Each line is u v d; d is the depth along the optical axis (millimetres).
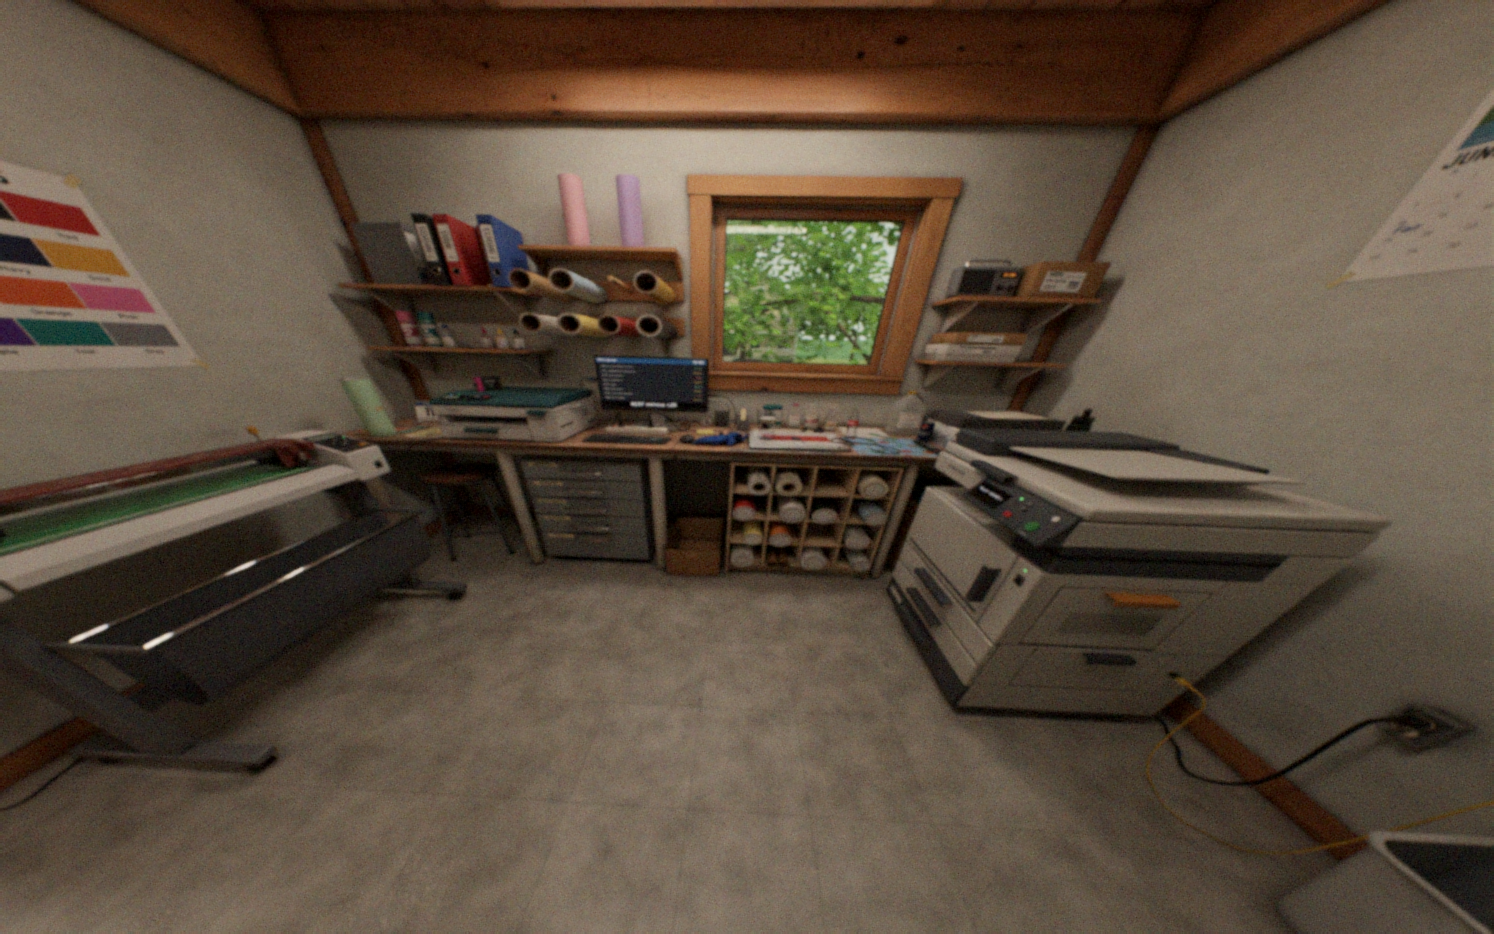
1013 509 928
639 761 1062
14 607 966
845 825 930
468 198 1621
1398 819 822
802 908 790
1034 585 887
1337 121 971
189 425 1253
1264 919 791
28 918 751
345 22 1312
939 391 1982
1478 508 755
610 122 1470
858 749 1109
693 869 845
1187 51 1263
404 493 2080
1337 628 920
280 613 1016
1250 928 778
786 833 912
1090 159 1468
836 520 1750
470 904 784
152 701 946
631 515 1822
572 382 2042
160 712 1166
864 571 1932
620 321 1520
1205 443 1204
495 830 904
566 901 792
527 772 1028
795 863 859
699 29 1285
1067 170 1488
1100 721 1213
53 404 1003
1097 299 1518
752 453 1532
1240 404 1125
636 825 920
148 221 1141
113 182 1075
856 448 1620
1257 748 1044
